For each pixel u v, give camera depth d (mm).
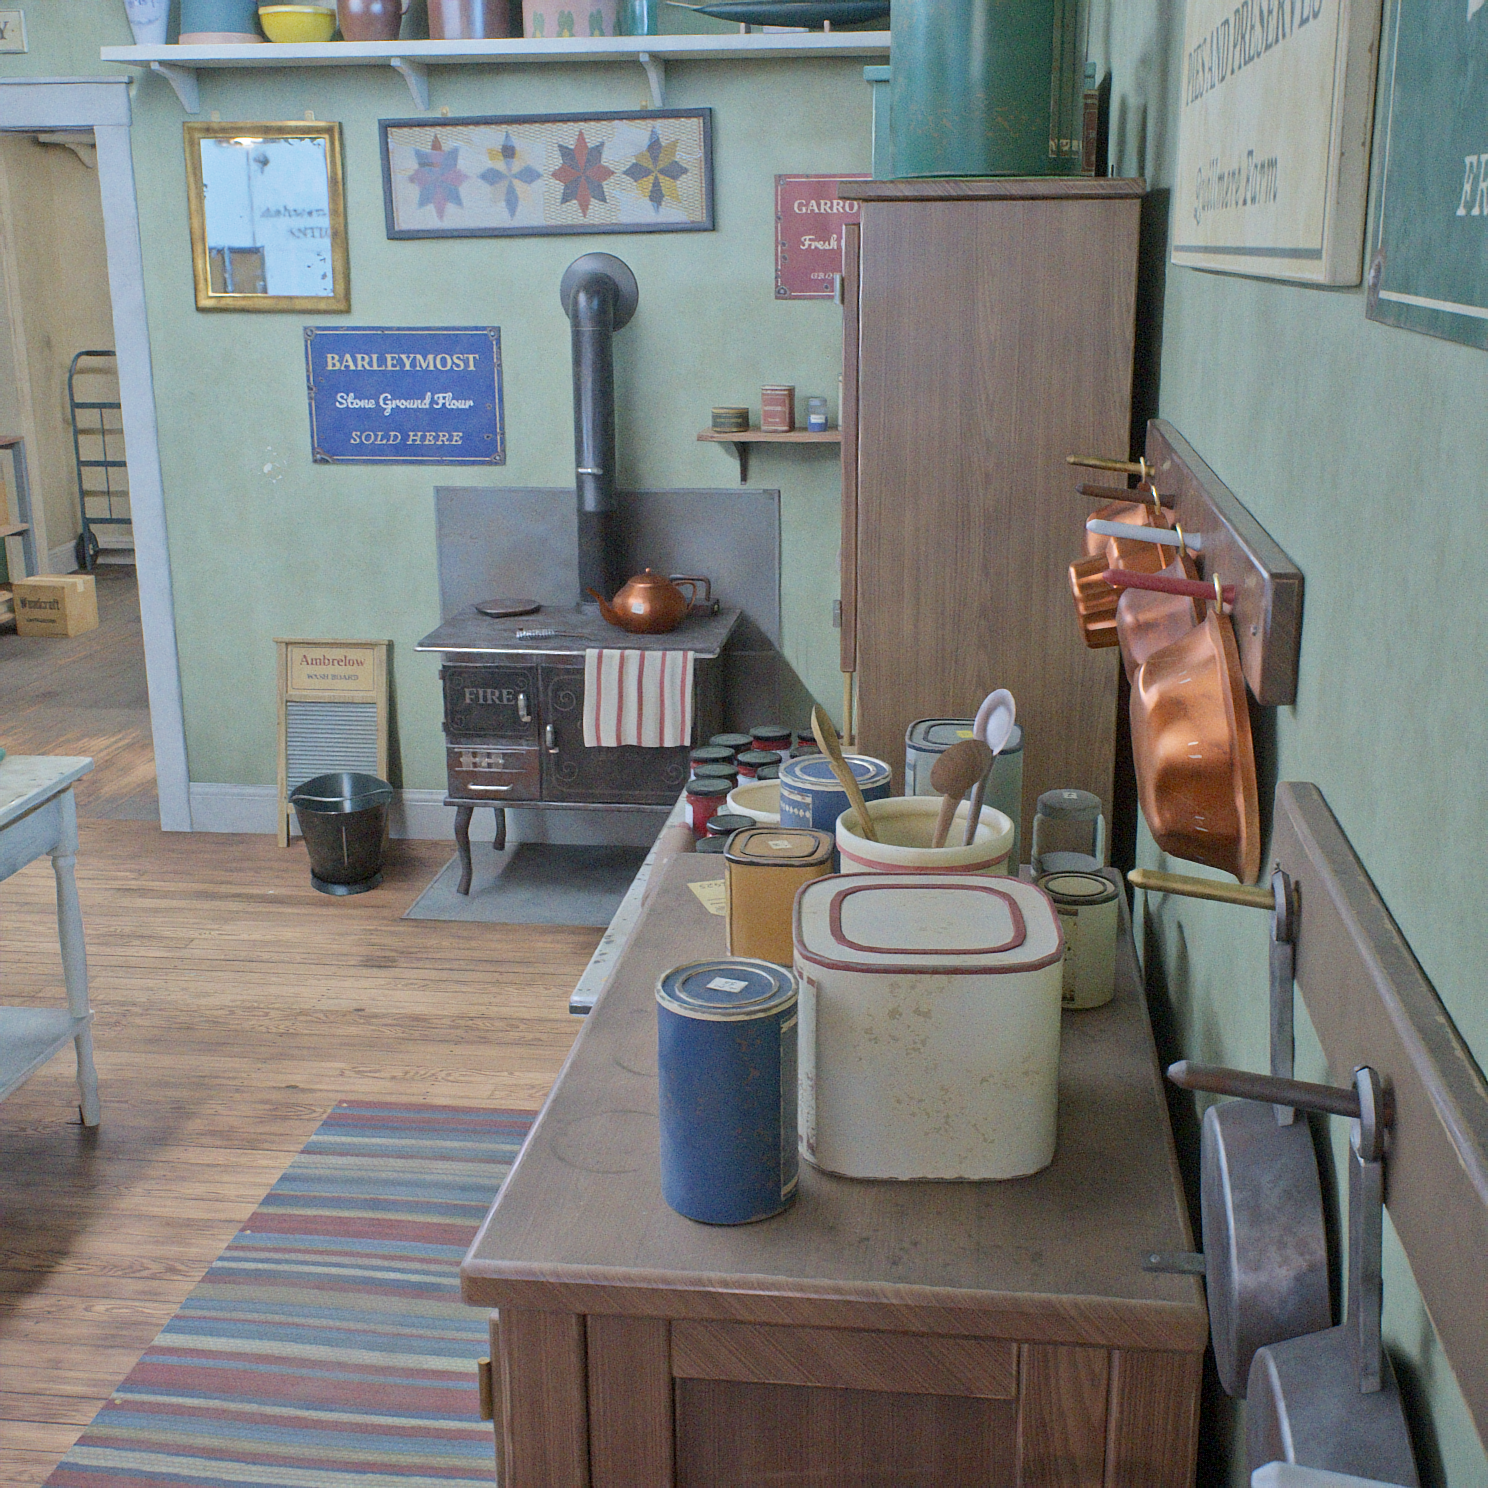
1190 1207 1553
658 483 5187
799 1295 1243
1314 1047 1011
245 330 5222
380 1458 2755
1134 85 2526
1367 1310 742
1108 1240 1295
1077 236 1986
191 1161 3644
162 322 5246
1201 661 1198
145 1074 4020
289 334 5209
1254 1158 956
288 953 4681
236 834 5601
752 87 4880
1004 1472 1301
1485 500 694
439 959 4635
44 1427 2842
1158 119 2137
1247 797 1163
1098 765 2134
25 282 9399
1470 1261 606
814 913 1434
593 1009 1684
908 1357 1275
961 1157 1365
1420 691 789
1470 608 711
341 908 4987
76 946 3684
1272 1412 769
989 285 2011
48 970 4587
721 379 5089
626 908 2611
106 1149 3694
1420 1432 757
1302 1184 937
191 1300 3164
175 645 5481
